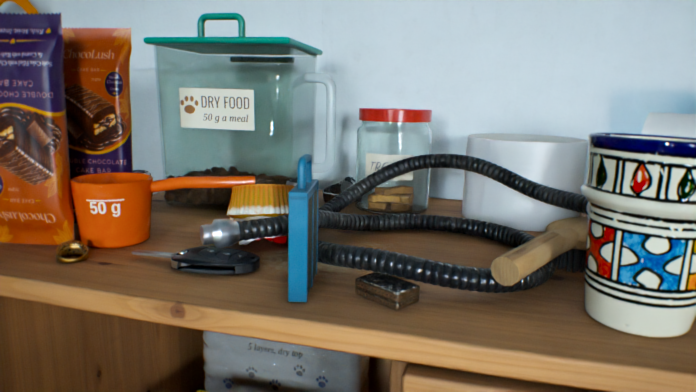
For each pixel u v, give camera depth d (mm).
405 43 702
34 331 478
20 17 402
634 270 283
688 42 611
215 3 764
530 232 529
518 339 285
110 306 338
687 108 624
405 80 710
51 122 408
